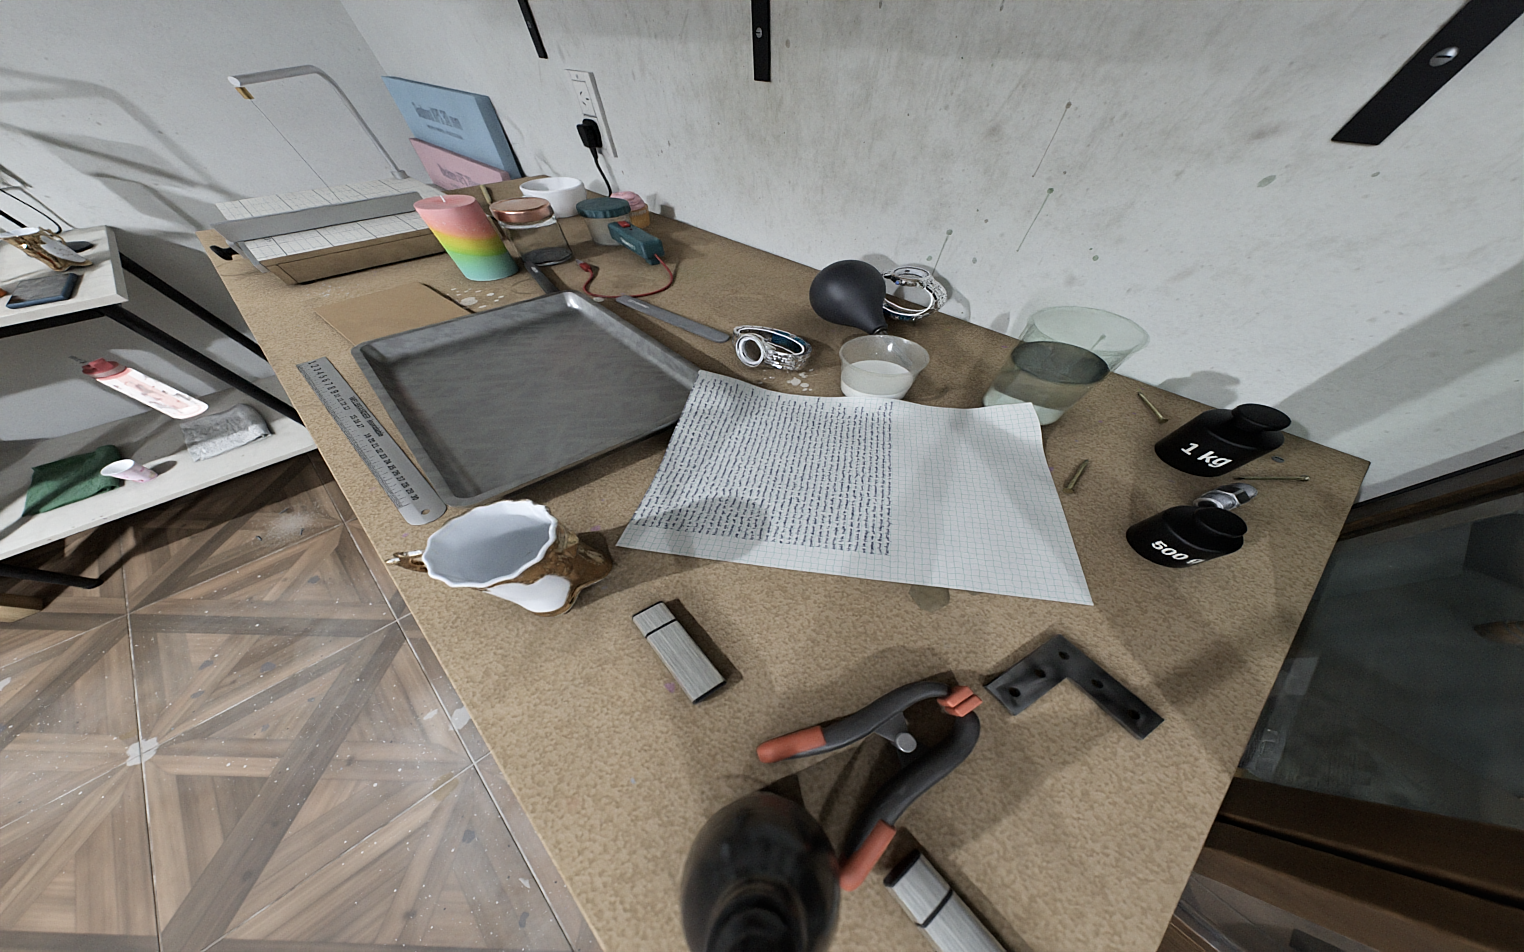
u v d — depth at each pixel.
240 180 1.094
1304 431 0.351
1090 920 0.166
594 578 0.254
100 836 0.769
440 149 1.085
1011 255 0.407
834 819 0.187
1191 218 0.309
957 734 0.196
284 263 0.522
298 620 1.040
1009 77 0.322
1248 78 0.253
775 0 0.391
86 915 0.702
